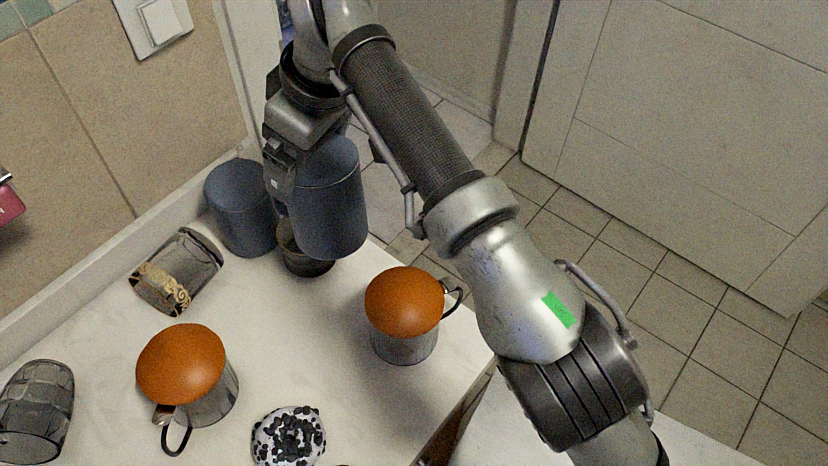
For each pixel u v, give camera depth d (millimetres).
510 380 355
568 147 1910
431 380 751
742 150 1514
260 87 874
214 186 769
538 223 1956
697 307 1783
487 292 364
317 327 791
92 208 750
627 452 370
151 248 849
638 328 1740
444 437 1052
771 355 1696
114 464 687
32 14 571
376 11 2244
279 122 516
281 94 518
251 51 822
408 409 729
